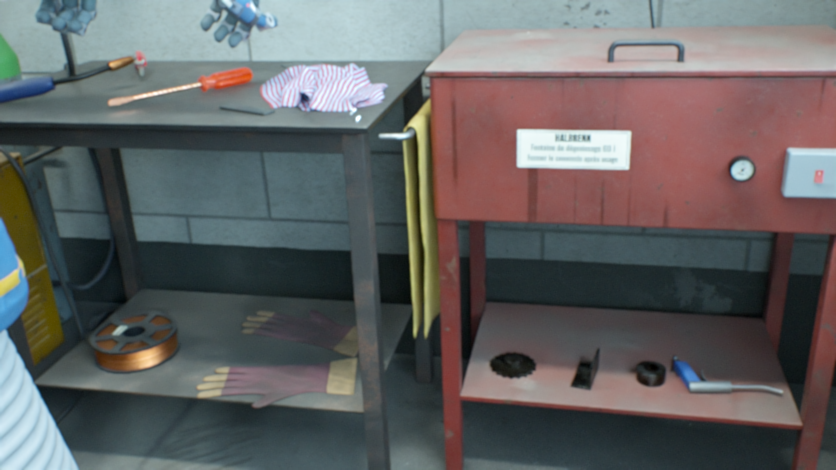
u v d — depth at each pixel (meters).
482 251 2.051
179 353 1.930
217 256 2.322
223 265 2.330
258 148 1.479
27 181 1.986
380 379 1.618
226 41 2.067
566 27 1.883
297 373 1.820
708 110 1.402
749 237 1.984
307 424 2.027
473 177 1.537
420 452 1.906
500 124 1.487
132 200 2.309
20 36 2.182
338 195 2.170
